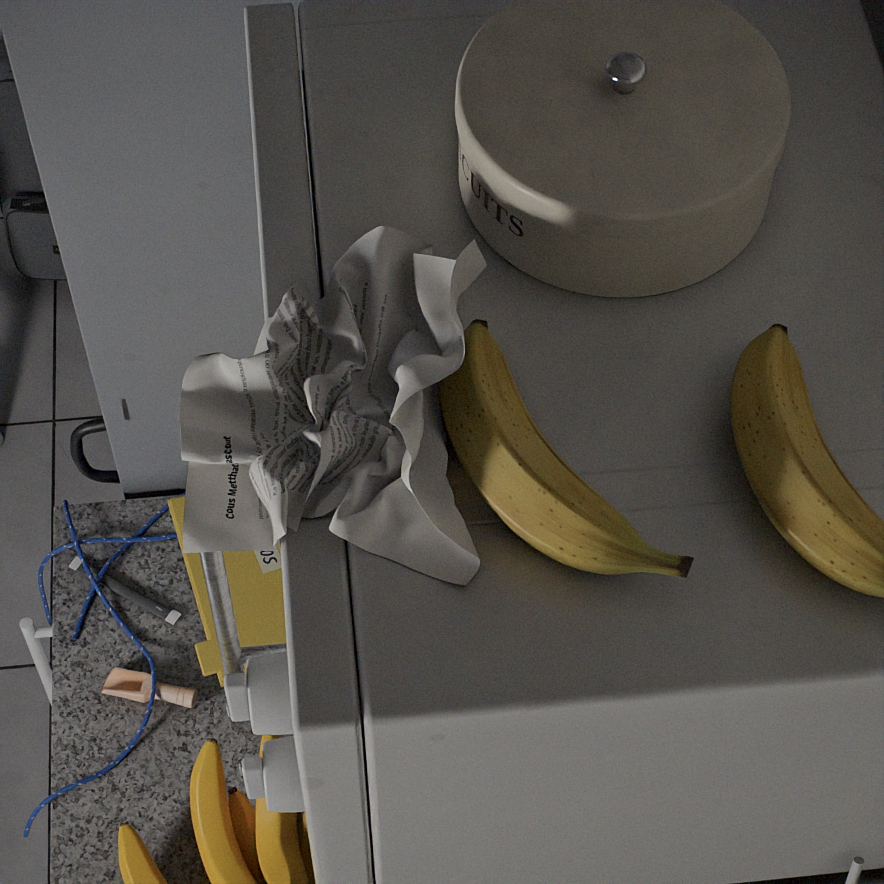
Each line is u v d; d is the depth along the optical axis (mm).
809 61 1045
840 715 867
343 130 1013
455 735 839
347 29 1055
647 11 969
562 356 930
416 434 855
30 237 2792
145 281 1417
